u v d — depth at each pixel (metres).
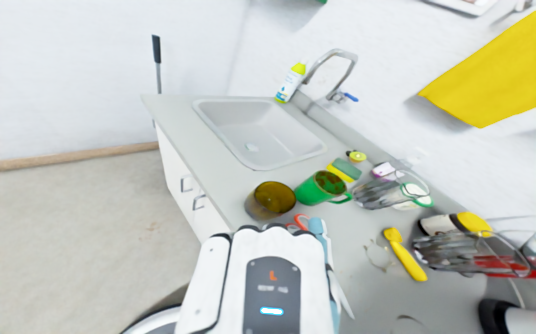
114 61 0.755
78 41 0.649
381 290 0.315
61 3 0.555
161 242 0.954
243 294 0.078
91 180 1.060
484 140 0.439
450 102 0.409
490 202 0.473
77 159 1.114
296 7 0.653
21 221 0.830
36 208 0.882
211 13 0.765
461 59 0.418
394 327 0.279
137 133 1.167
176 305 0.723
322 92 0.704
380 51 0.522
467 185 0.494
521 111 0.350
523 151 0.402
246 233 0.114
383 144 0.612
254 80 0.967
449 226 0.413
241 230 0.118
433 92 0.434
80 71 0.731
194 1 0.702
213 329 0.066
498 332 0.309
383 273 0.340
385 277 0.336
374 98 0.580
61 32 0.609
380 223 0.435
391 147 0.597
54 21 0.580
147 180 1.175
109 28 0.657
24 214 0.851
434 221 0.444
